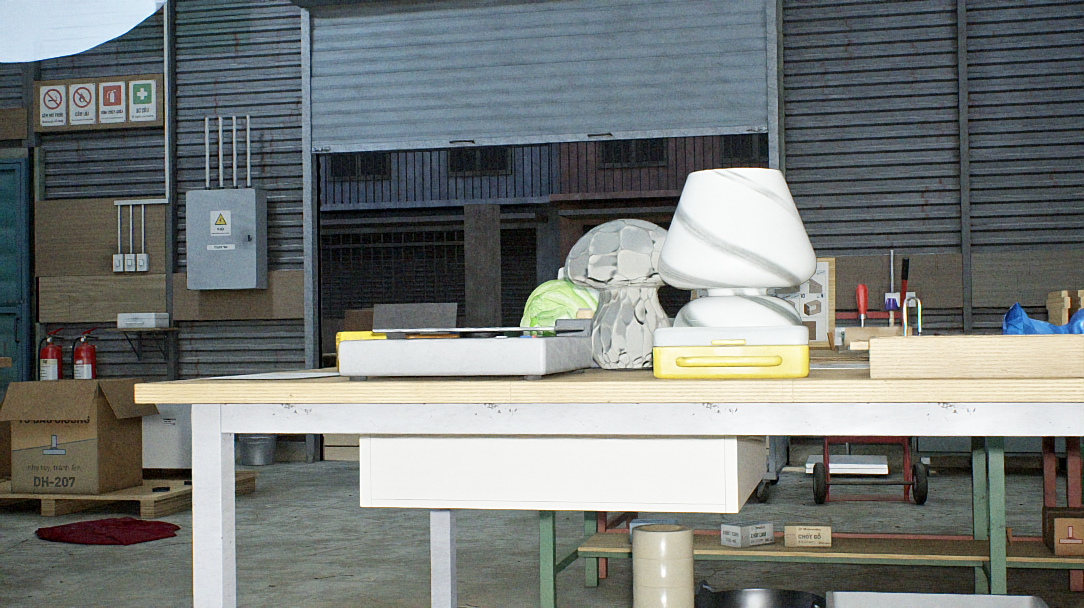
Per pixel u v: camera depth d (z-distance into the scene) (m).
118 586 4.756
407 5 9.081
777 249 1.757
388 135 9.063
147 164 9.664
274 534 5.924
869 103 8.532
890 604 2.432
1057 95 8.280
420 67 9.028
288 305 9.296
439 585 2.671
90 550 5.558
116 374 9.674
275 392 1.668
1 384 9.786
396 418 1.685
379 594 4.544
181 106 9.585
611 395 1.573
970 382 1.483
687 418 1.603
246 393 1.677
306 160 9.177
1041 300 8.190
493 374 1.650
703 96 8.591
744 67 8.533
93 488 6.607
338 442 10.620
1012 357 1.512
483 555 5.296
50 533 5.801
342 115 9.141
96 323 9.719
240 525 6.215
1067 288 8.157
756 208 1.772
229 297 9.396
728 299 1.791
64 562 5.274
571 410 1.635
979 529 4.341
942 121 8.418
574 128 8.779
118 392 6.726
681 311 1.834
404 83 9.043
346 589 4.640
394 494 2.137
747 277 1.755
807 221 8.592
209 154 9.530
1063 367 1.499
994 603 2.398
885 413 1.552
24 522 6.418
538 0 8.880
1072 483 4.430
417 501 2.128
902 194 8.479
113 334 9.696
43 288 9.725
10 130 9.788
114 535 5.724
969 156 8.374
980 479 4.342
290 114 9.403
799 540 4.248
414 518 6.363
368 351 1.684
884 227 8.492
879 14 8.505
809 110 8.594
